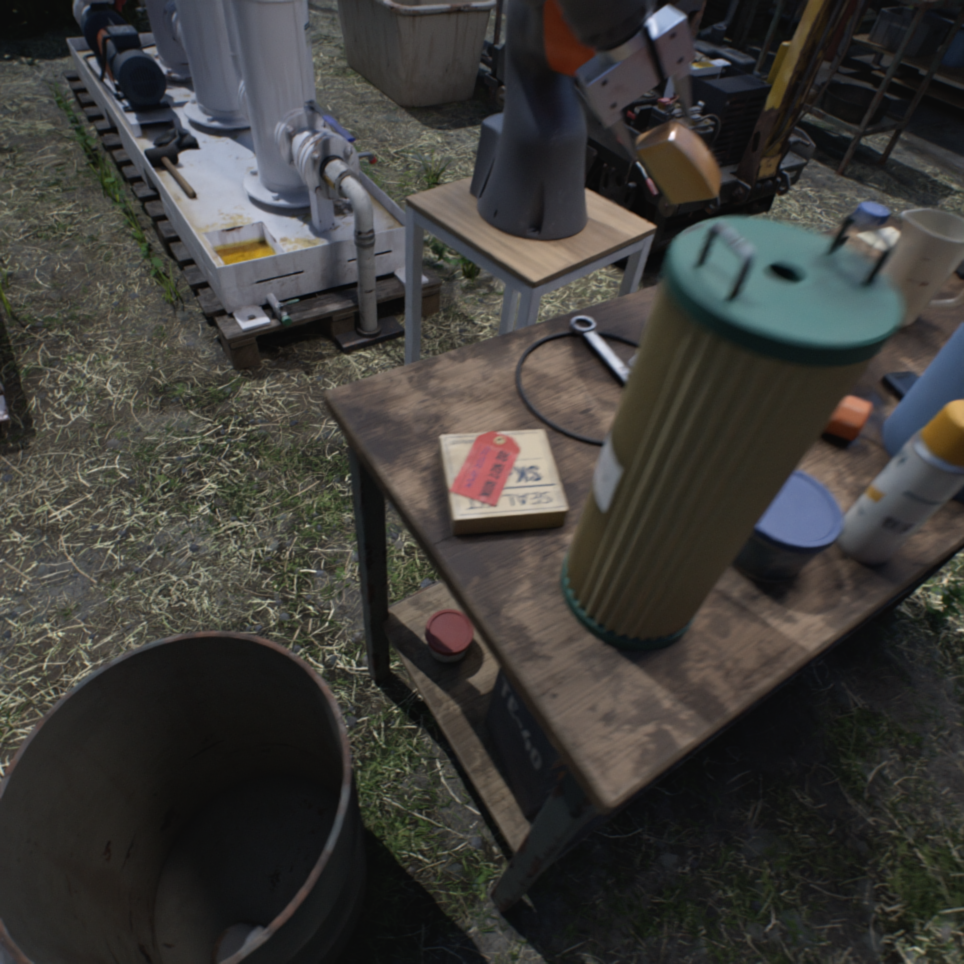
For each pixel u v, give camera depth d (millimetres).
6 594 1532
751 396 402
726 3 5254
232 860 1212
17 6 3987
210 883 1185
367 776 1346
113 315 2242
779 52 3766
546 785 945
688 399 429
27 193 2708
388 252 2429
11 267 2364
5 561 1588
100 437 1876
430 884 1231
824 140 4023
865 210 1106
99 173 2875
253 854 1221
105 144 2776
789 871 1306
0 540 1624
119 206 2496
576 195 1303
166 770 1074
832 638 683
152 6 2798
